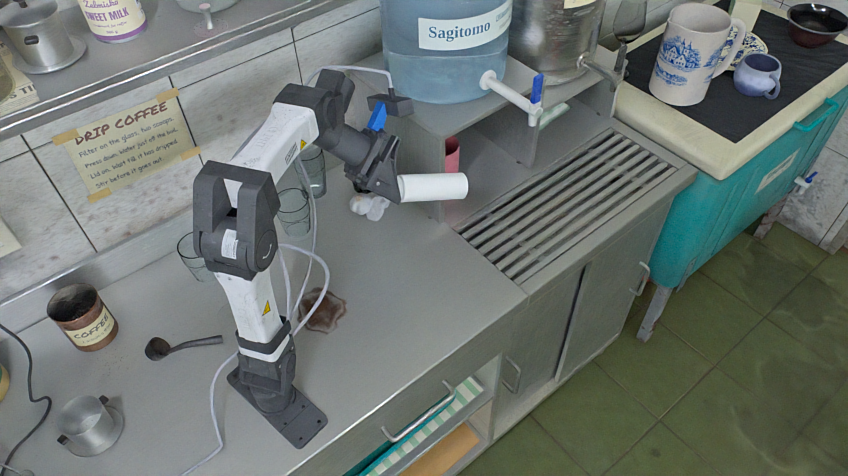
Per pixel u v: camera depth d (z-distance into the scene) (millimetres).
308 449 1035
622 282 1719
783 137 1681
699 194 1611
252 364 995
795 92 1707
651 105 1680
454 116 1216
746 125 1617
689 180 1468
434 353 1152
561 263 1289
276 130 870
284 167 878
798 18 1885
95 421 1065
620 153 1590
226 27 892
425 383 1176
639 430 1942
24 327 1198
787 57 1819
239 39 883
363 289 1251
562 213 1393
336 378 1121
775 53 1834
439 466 1749
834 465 1863
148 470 1016
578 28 1314
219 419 1072
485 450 1906
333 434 1052
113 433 1052
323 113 941
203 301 1237
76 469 1019
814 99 1690
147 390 1110
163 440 1049
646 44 1875
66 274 1190
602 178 1457
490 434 1749
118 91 814
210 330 1192
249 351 970
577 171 1474
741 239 2453
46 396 1100
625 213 1380
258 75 1225
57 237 1150
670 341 2151
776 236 2460
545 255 1377
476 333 1180
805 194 2356
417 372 1127
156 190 1228
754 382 2045
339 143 1023
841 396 2009
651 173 1465
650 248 1706
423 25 1107
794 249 2416
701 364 2091
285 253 1316
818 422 1952
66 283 1201
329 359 1147
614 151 1518
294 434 1042
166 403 1093
